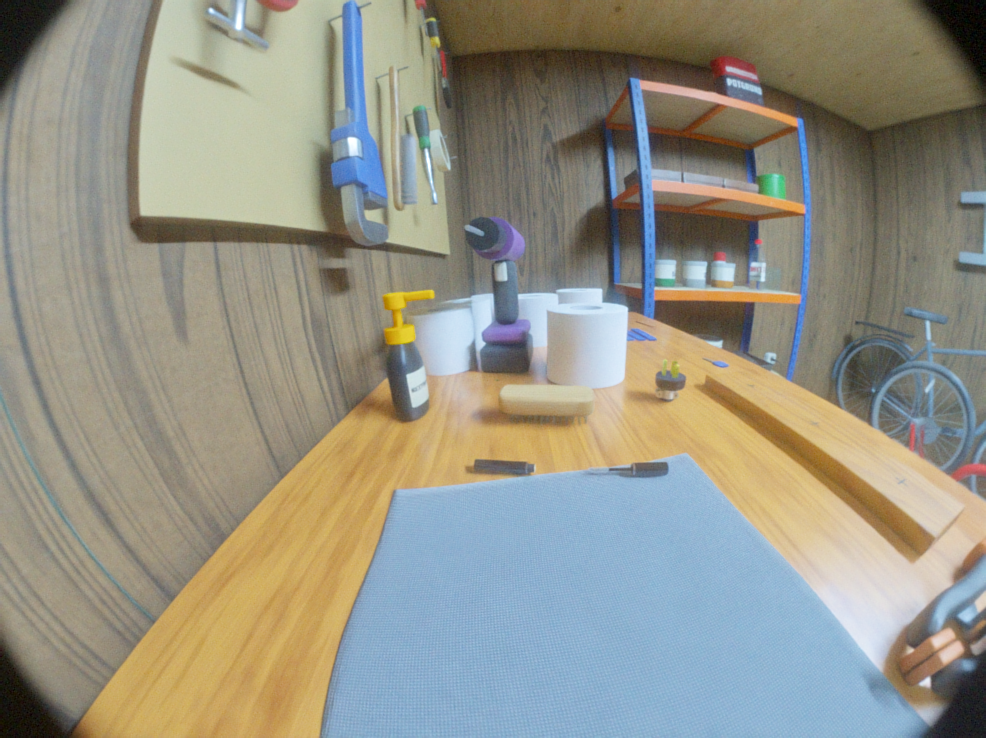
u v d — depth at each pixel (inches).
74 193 2.08
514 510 7.34
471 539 6.49
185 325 5.55
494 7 28.61
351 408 14.35
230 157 5.62
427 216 26.73
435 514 7.33
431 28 19.63
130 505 3.51
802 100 35.10
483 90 44.12
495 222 12.73
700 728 1.98
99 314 3.18
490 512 7.33
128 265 3.75
